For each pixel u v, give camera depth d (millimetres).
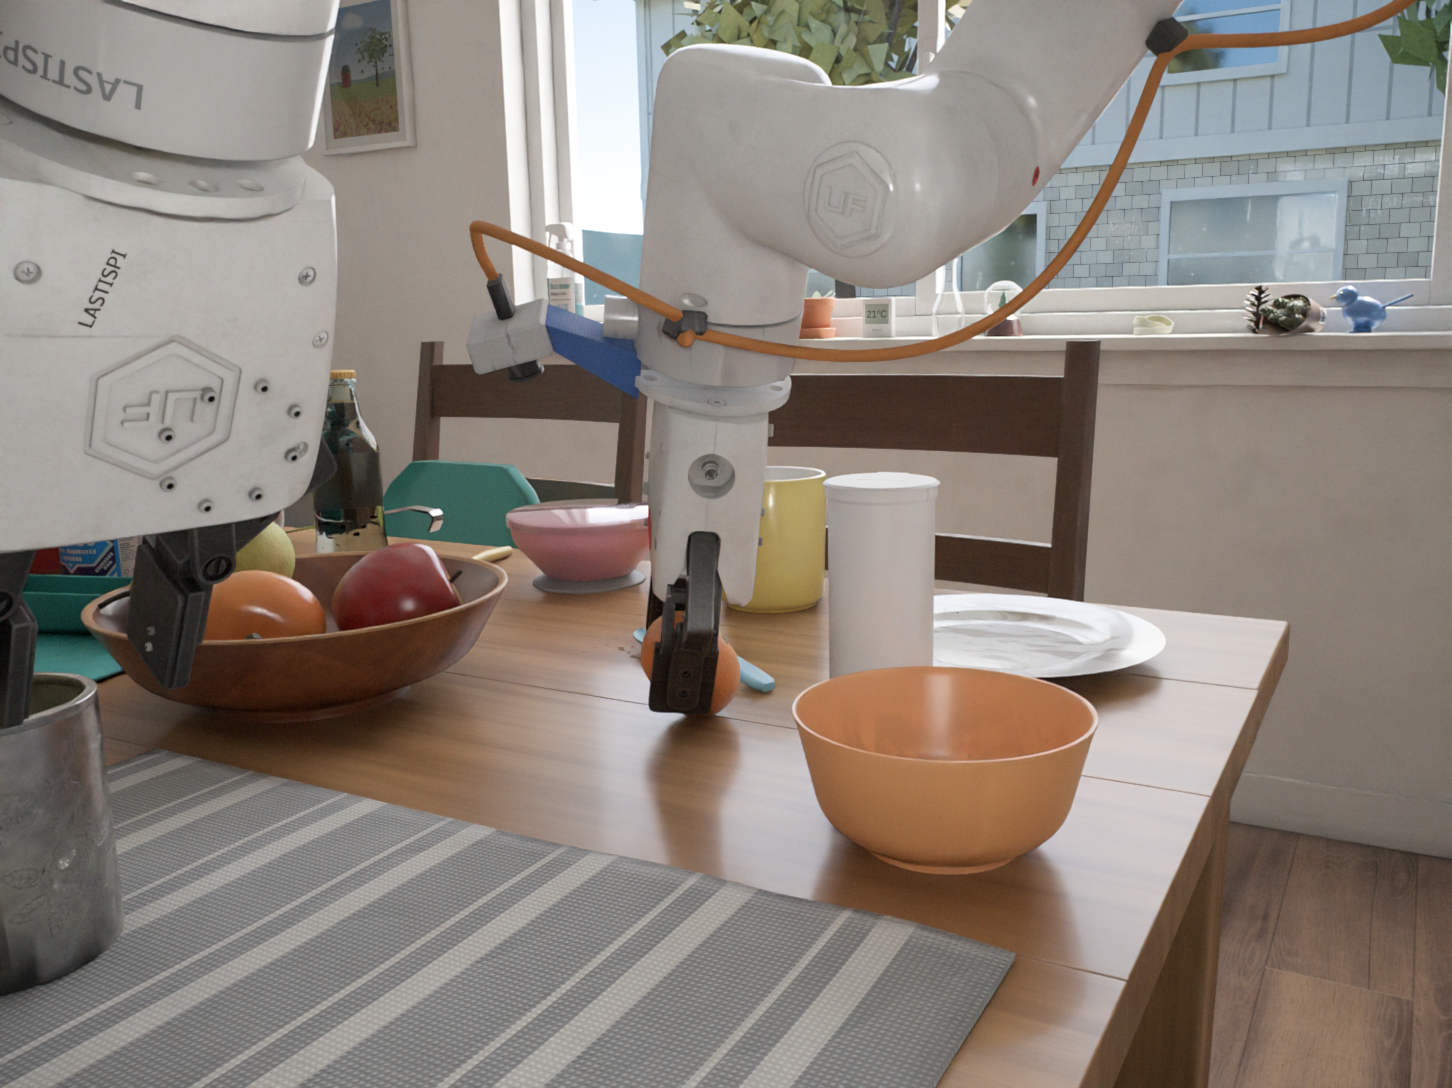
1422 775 2148
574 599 939
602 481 2908
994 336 2367
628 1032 368
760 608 879
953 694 545
